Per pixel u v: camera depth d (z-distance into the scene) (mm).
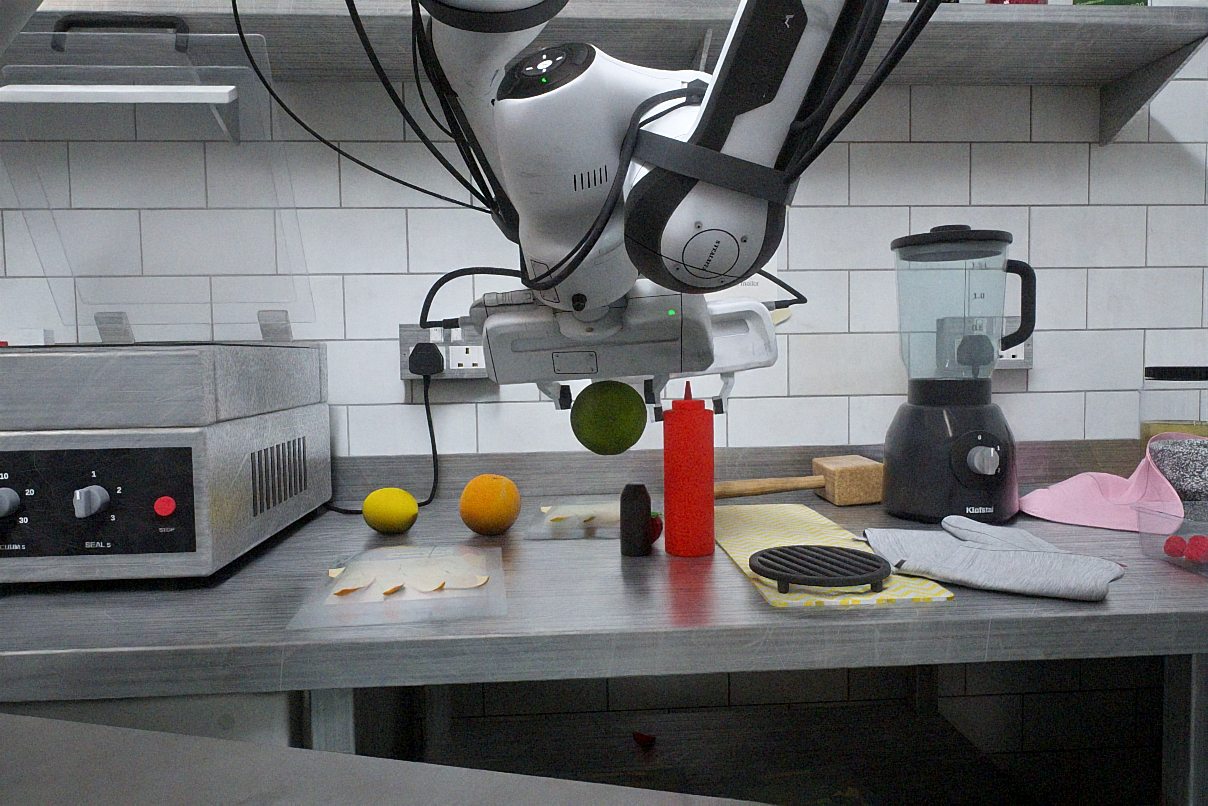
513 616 690
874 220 1329
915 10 385
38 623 691
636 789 455
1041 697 1392
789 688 1362
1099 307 1361
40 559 761
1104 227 1354
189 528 767
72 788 465
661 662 656
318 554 921
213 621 689
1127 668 1400
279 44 1100
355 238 1277
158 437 762
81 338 1259
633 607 710
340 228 1275
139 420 760
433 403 1301
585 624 667
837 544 914
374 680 642
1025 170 1340
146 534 765
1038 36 1112
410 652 643
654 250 501
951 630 670
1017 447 1330
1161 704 1407
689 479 876
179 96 946
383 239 1280
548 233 588
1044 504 1077
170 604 739
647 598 735
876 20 418
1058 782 1403
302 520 1118
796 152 463
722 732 1228
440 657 644
